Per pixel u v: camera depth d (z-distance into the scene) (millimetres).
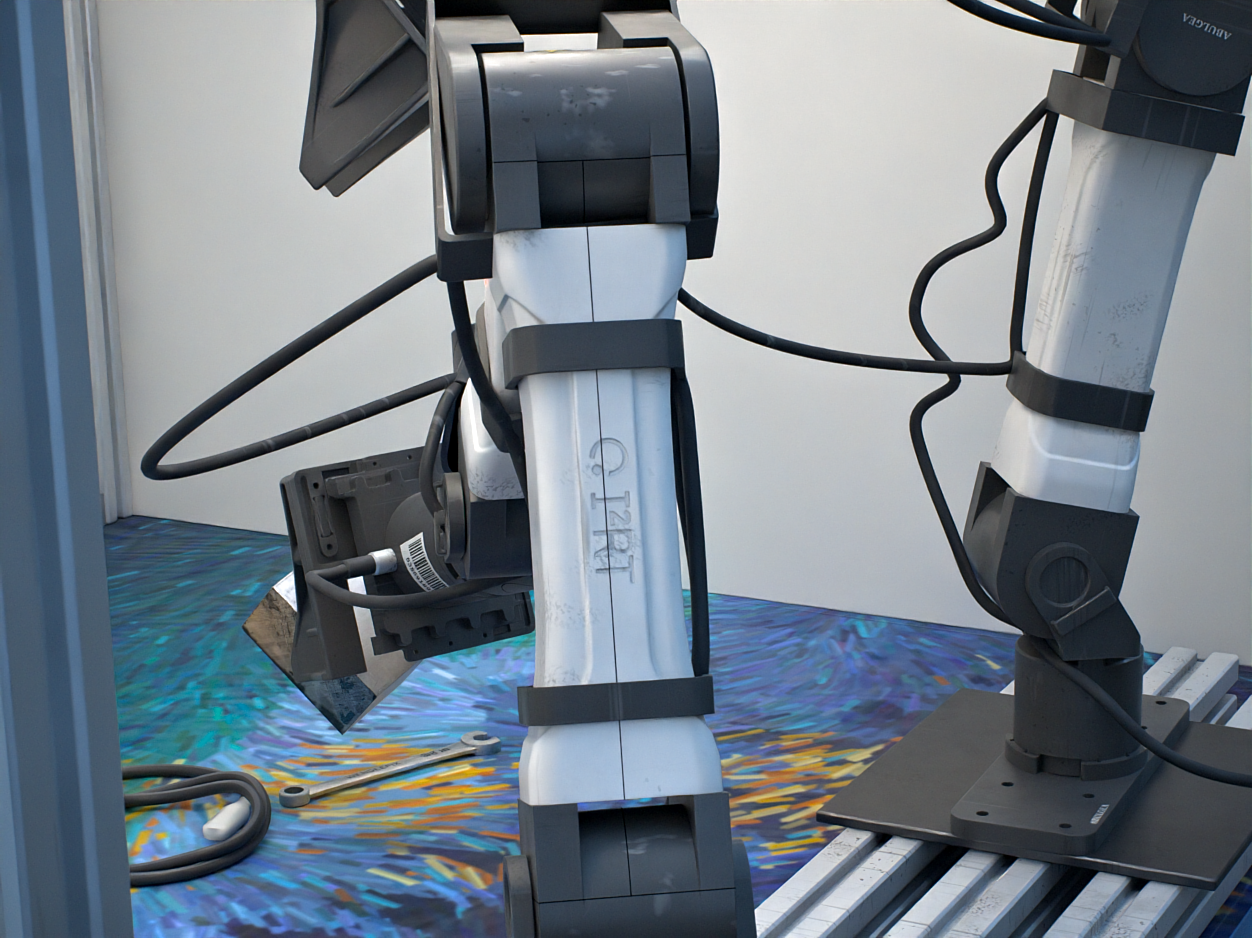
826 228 1672
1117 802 1261
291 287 1875
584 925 880
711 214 922
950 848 1313
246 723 1553
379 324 1848
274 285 1881
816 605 1742
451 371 1830
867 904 1206
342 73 1146
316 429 1120
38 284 448
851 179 1656
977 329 1642
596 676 889
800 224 1680
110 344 1949
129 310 1948
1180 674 1495
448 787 1449
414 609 1270
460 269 915
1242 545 1597
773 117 1671
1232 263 1557
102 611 470
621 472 894
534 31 1004
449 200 938
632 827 897
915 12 1610
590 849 888
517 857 905
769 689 1591
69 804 474
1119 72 1199
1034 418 1253
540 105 897
